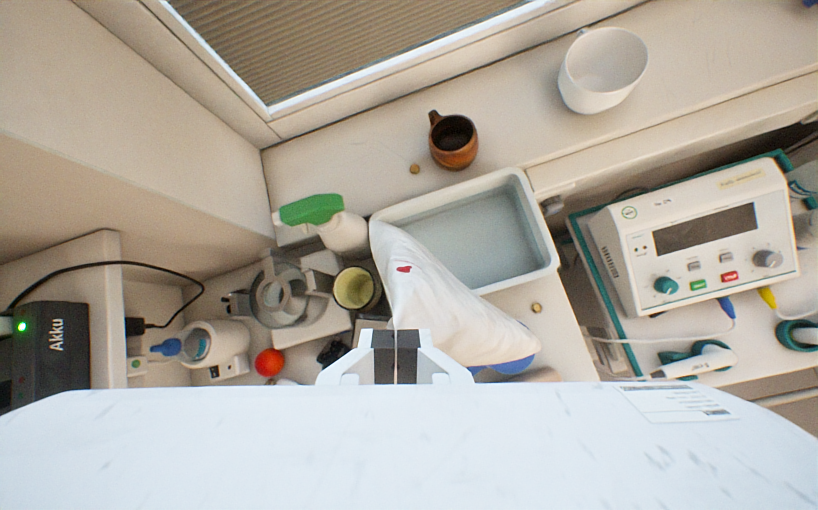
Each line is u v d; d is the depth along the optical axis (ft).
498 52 1.982
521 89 1.980
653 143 1.969
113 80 1.271
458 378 0.345
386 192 2.010
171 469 0.215
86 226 1.390
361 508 0.193
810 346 1.987
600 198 3.415
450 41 1.835
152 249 1.748
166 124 1.465
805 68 1.725
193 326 1.994
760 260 1.890
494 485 0.208
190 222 1.586
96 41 1.257
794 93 1.885
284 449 0.230
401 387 0.296
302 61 1.712
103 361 1.283
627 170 2.127
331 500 0.197
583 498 0.203
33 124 0.959
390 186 2.013
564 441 0.241
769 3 1.812
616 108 1.852
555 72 1.961
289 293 1.740
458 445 0.236
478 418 0.260
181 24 1.382
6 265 1.466
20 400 1.112
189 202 1.450
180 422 0.251
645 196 1.959
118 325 1.346
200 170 1.589
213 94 1.717
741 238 1.908
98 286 1.358
